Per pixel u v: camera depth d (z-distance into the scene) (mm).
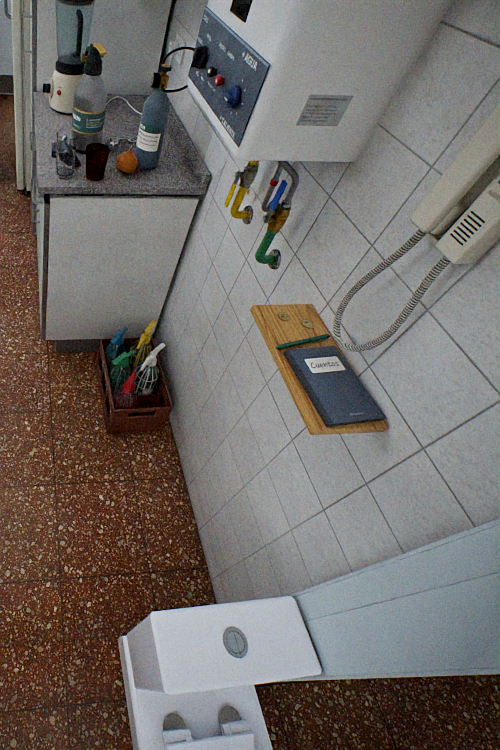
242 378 1190
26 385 1886
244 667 753
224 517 1314
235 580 1250
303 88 666
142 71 1835
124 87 1879
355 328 777
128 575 1417
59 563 1430
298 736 1180
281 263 999
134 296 1759
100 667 1255
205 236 1420
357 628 683
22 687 1216
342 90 673
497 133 494
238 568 1231
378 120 715
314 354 785
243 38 726
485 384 558
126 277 1673
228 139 785
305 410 718
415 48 634
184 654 760
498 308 541
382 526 724
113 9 1658
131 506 1566
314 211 882
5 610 1335
